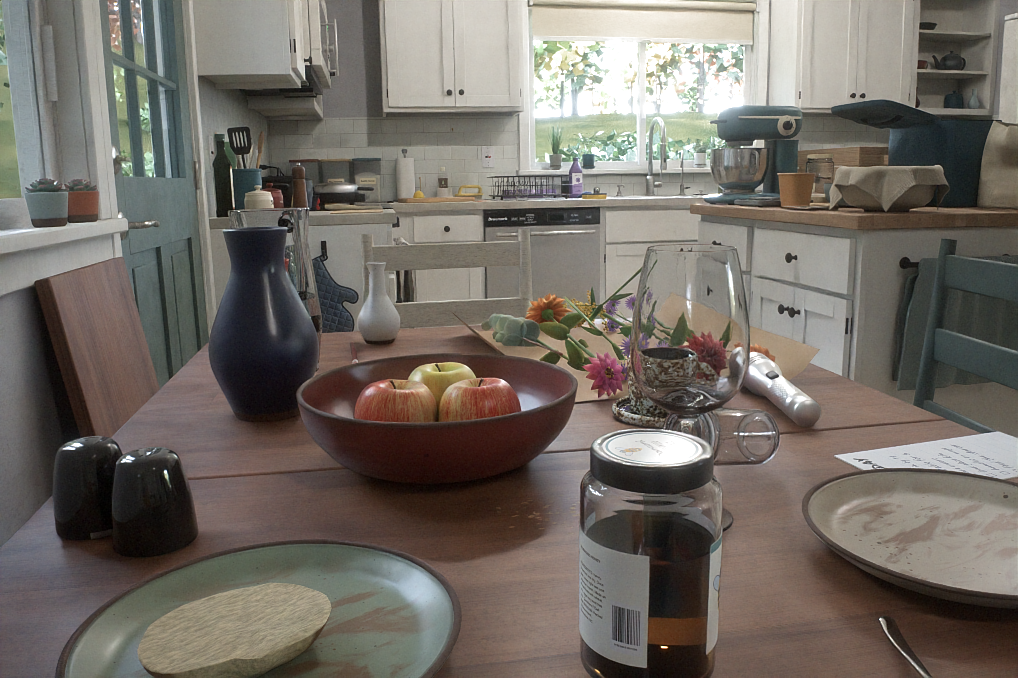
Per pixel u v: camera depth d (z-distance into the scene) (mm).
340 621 446
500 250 1741
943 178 2037
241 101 3441
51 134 1477
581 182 4469
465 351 1209
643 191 4725
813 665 410
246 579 495
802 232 2300
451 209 3925
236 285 840
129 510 540
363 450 622
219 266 2635
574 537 570
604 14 4507
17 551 555
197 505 637
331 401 770
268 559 509
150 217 1979
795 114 2837
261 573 501
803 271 2282
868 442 757
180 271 2287
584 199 4048
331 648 420
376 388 686
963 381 2067
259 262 840
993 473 665
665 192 4749
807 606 468
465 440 610
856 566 515
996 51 4633
